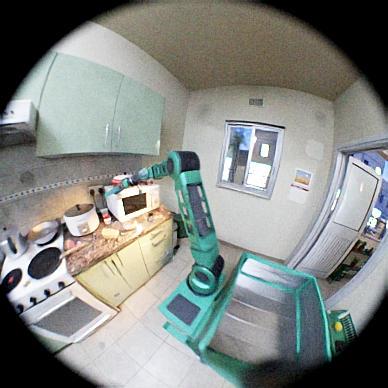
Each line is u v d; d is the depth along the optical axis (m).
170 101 1.097
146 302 0.728
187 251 1.590
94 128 0.380
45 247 0.221
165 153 1.431
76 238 0.419
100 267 0.419
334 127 0.474
